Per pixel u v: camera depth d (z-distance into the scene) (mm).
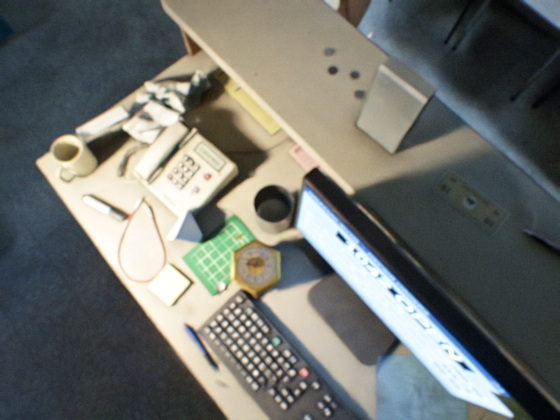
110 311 1818
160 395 1708
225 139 1097
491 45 2230
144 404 1698
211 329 933
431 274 795
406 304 624
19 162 2055
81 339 1783
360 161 848
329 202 607
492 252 784
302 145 886
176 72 1167
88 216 1036
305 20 964
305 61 928
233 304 938
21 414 1693
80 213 1039
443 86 2153
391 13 2308
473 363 559
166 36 2284
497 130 2067
